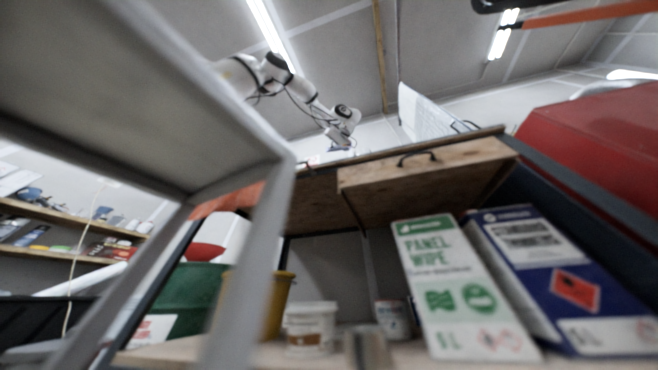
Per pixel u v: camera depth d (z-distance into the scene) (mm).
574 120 443
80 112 236
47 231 1294
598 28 1504
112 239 1469
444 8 1382
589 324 243
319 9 1368
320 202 815
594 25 1485
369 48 1611
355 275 892
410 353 303
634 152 338
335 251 1024
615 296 256
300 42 1552
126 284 278
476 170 473
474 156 437
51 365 199
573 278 284
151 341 538
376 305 467
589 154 411
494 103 1654
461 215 459
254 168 338
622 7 391
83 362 217
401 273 837
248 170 347
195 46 1536
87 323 231
